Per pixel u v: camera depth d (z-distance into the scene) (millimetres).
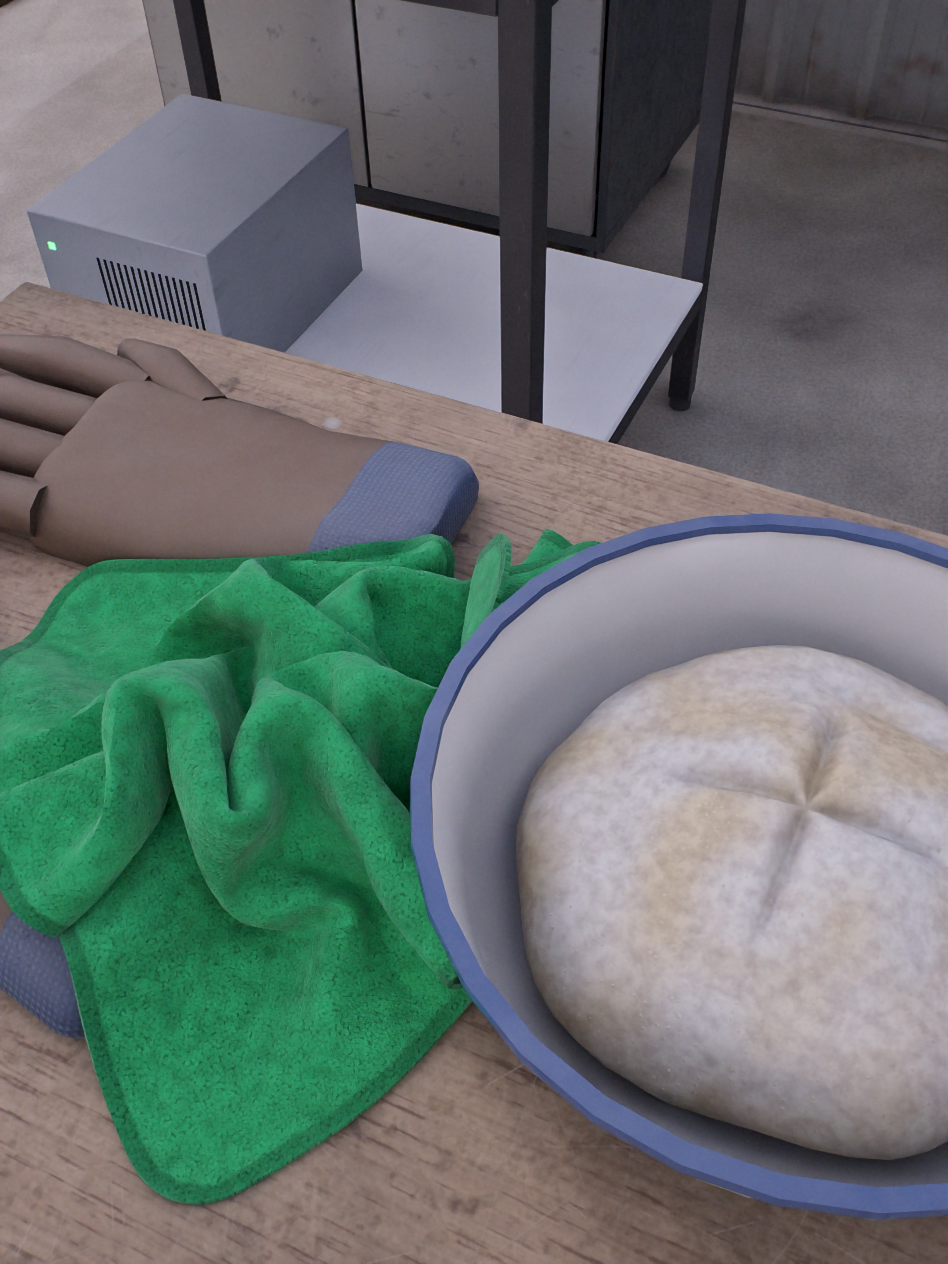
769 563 385
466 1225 312
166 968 343
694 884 305
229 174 1557
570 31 1786
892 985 289
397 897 334
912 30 2400
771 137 2490
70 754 372
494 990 278
